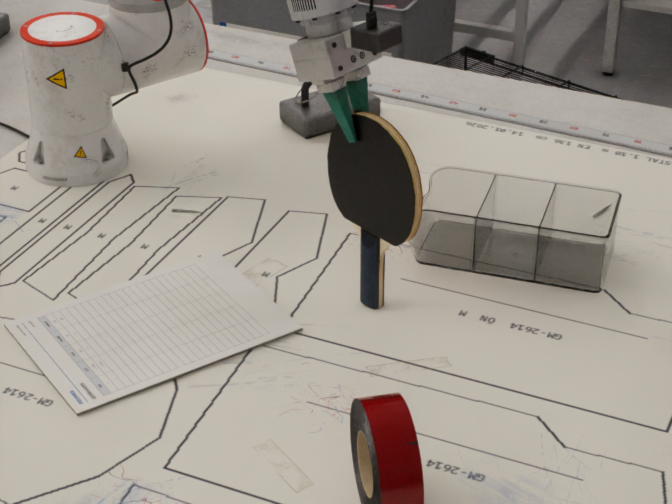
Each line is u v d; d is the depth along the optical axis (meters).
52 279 1.781
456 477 1.459
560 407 1.558
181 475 1.462
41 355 1.634
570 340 1.667
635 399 1.571
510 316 1.710
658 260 1.818
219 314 1.706
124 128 2.141
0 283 1.773
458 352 1.647
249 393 1.580
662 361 1.631
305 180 2.001
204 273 1.784
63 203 1.946
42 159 1.999
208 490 1.442
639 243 1.854
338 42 1.564
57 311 1.712
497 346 1.657
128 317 1.701
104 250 1.841
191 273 1.784
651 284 1.770
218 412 1.551
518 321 1.701
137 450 1.496
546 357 1.638
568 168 2.031
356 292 1.755
